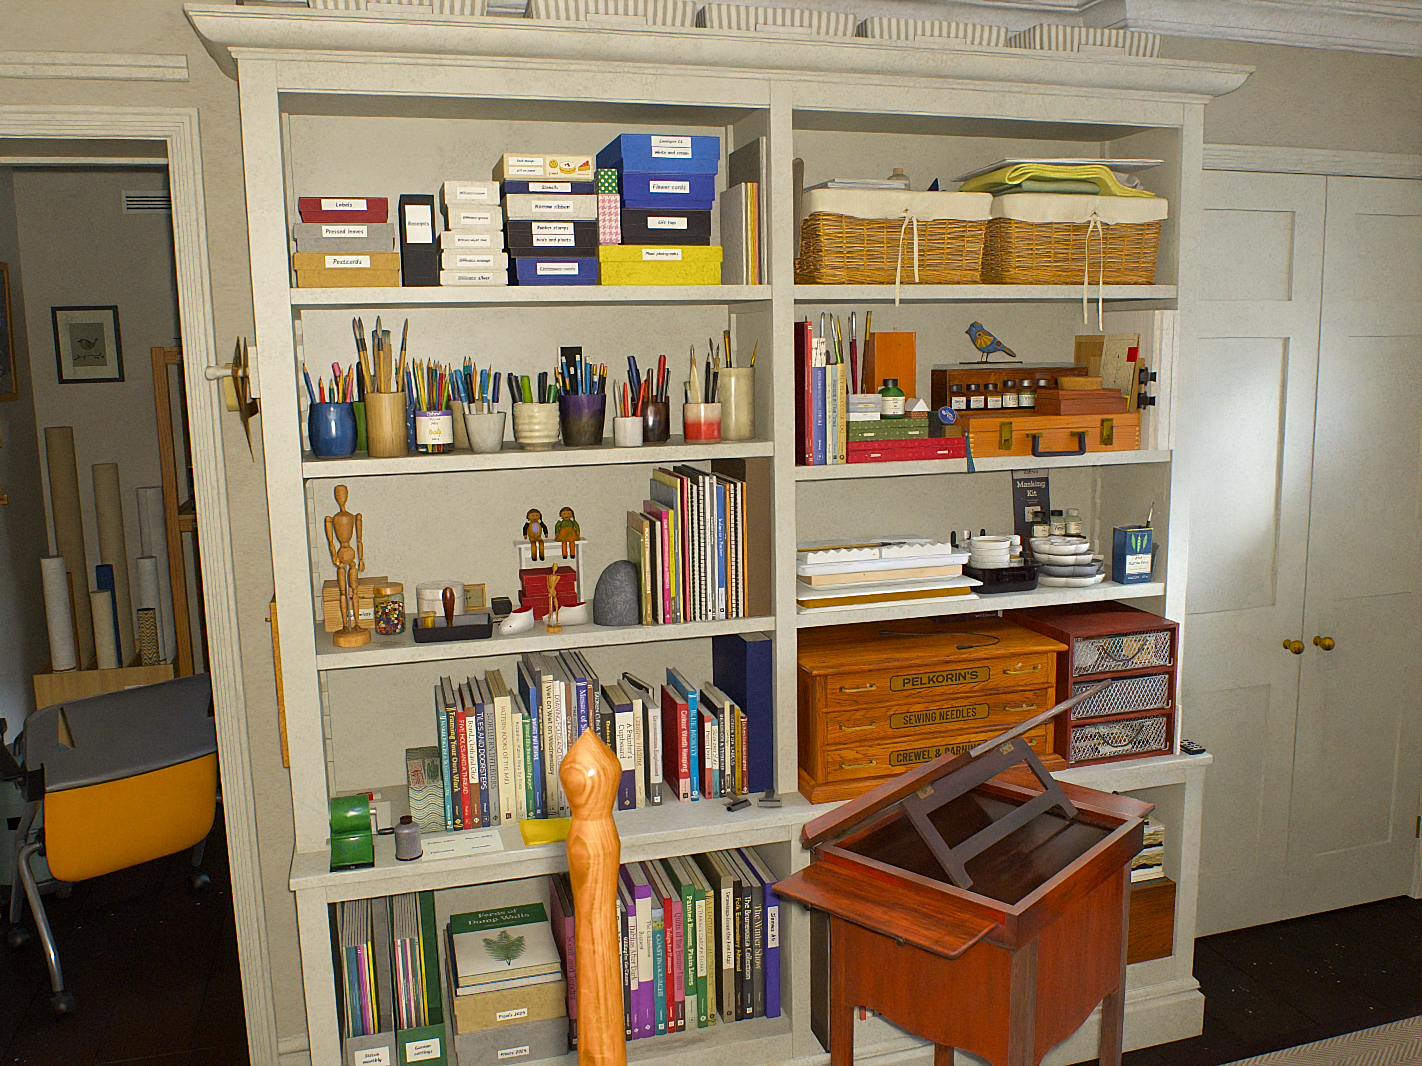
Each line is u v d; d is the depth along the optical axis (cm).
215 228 218.6
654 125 244.2
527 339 243.3
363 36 193.5
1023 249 241.2
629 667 259.9
